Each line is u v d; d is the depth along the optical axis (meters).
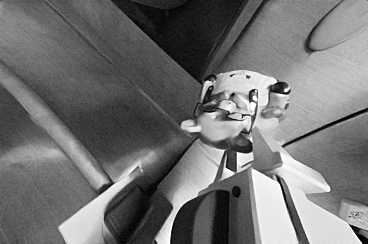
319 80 0.194
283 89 0.146
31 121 0.195
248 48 0.224
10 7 0.350
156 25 0.230
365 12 0.154
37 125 0.194
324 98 0.198
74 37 0.393
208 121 0.134
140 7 0.235
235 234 0.057
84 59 0.345
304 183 0.072
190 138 0.317
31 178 0.157
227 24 0.169
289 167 0.070
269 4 0.193
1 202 0.141
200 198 0.069
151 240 0.136
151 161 0.232
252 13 0.191
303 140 0.233
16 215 0.138
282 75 0.213
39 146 0.179
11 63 0.246
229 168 0.137
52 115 0.194
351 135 0.201
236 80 0.167
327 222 0.066
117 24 0.386
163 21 0.219
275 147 0.094
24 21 0.339
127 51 0.408
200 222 0.059
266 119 0.164
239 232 0.056
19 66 0.248
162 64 0.347
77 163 0.169
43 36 0.333
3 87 0.213
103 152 0.206
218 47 0.190
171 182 0.223
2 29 0.291
